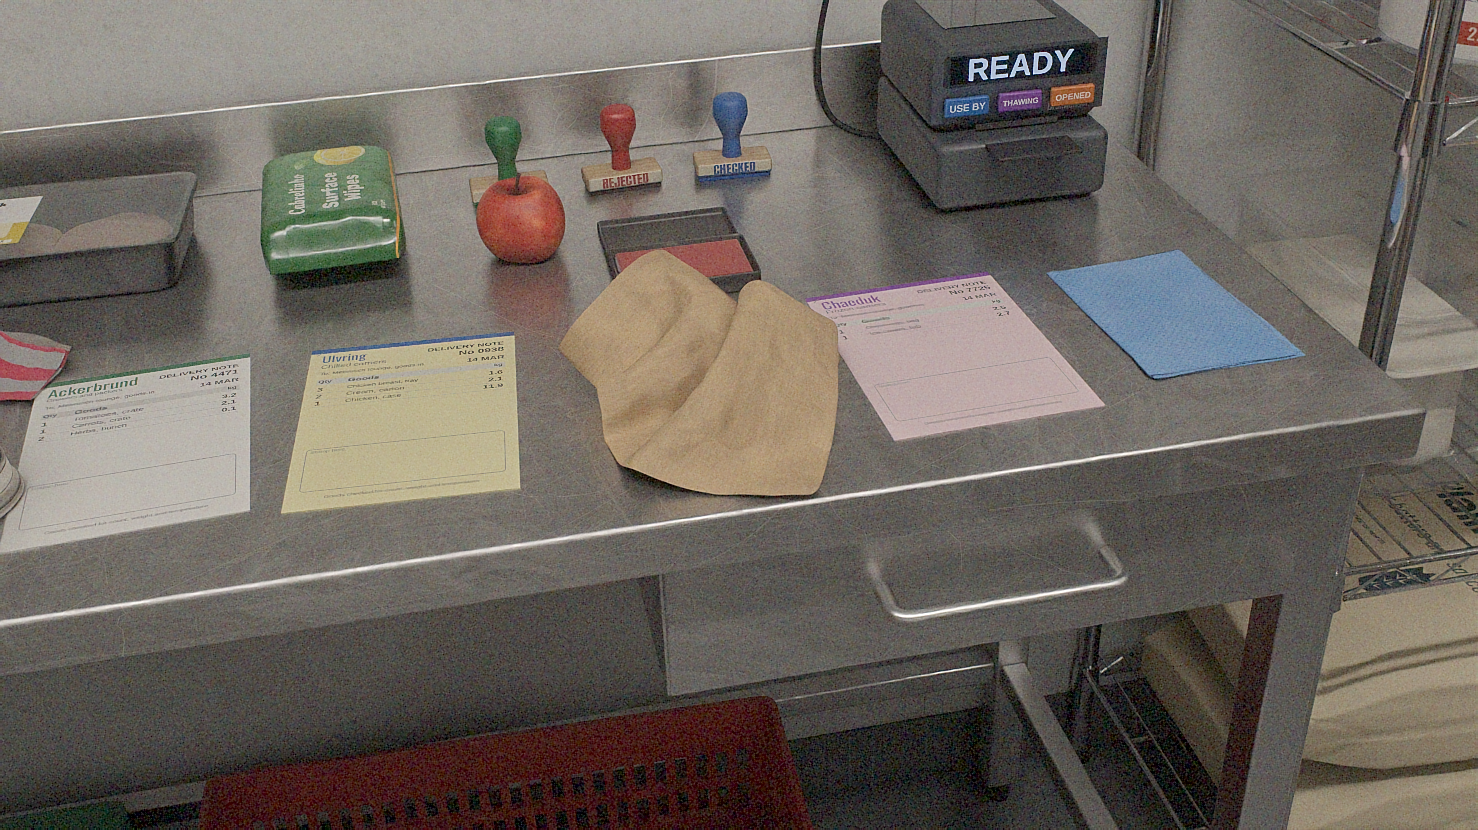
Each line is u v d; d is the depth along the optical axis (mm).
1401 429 1022
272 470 1004
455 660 1743
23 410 1081
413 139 1405
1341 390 1040
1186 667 1767
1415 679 1512
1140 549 1067
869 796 1964
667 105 1438
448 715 1782
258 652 1682
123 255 1203
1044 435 1006
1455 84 1624
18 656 892
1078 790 1648
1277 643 1146
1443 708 1523
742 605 1019
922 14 1327
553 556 934
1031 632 1086
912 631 1062
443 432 1034
